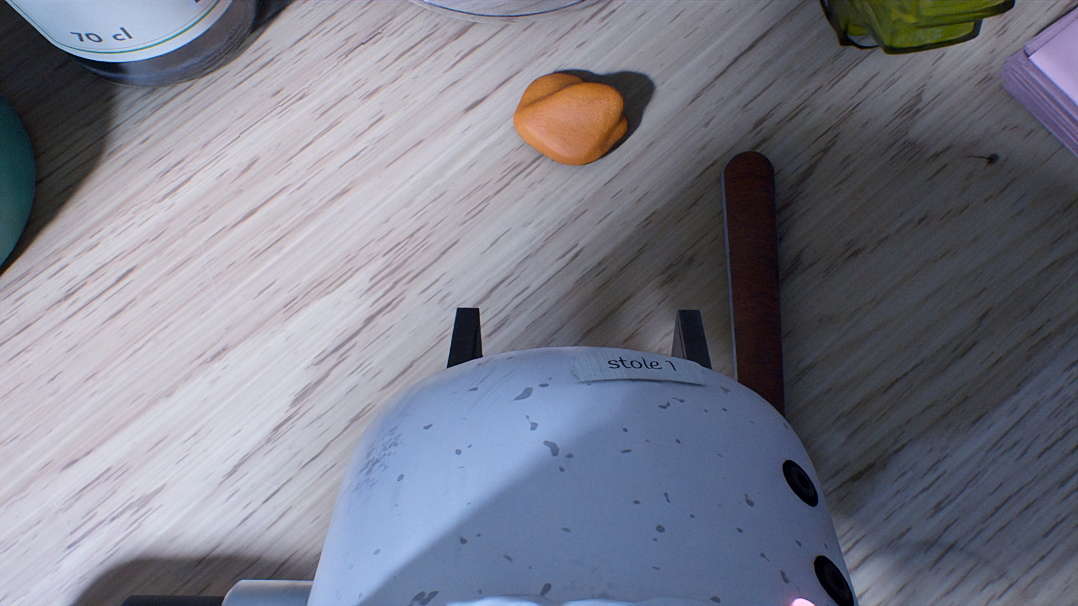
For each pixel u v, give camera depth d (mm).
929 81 247
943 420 223
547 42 249
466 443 106
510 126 243
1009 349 227
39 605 210
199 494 217
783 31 251
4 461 218
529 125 234
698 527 95
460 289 231
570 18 251
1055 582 213
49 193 237
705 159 241
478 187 238
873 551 214
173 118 243
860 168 240
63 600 210
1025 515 217
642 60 248
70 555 213
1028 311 230
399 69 247
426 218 236
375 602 91
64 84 245
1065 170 240
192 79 246
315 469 218
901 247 234
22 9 206
